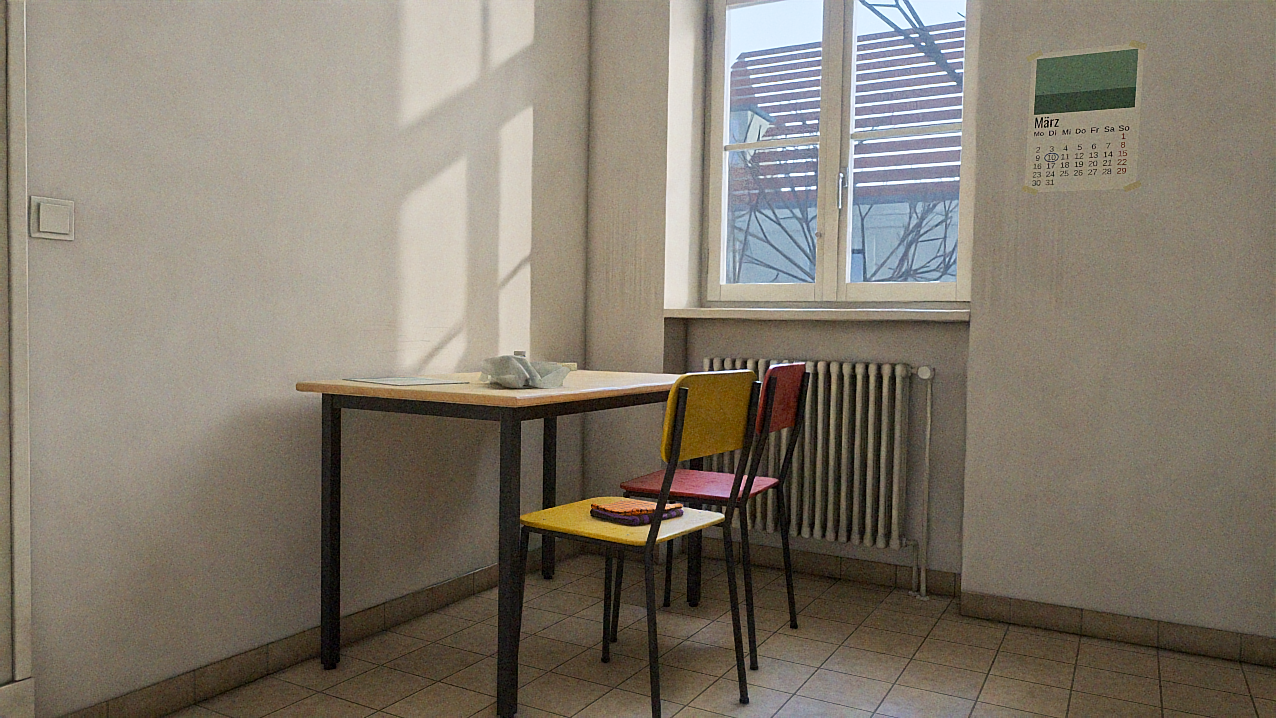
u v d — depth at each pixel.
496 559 3.058
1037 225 2.697
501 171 3.006
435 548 2.785
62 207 1.771
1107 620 2.624
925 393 3.067
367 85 2.473
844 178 3.274
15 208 1.685
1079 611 2.660
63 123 1.780
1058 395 2.681
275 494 2.255
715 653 2.456
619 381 2.512
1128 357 2.587
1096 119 2.611
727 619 2.747
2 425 1.688
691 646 2.507
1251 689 2.274
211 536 2.101
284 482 2.278
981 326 2.783
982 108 2.765
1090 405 2.639
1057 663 2.429
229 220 2.113
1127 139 2.573
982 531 2.798
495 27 2.951
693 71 3.476
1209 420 2.494
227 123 2.099
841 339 3.206
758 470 3.222
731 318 3.215
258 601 2.222
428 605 2.754
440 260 2.758
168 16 1.963
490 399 1.943
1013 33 2.716
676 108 3.361
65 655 1.820
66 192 1.790
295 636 2.315
